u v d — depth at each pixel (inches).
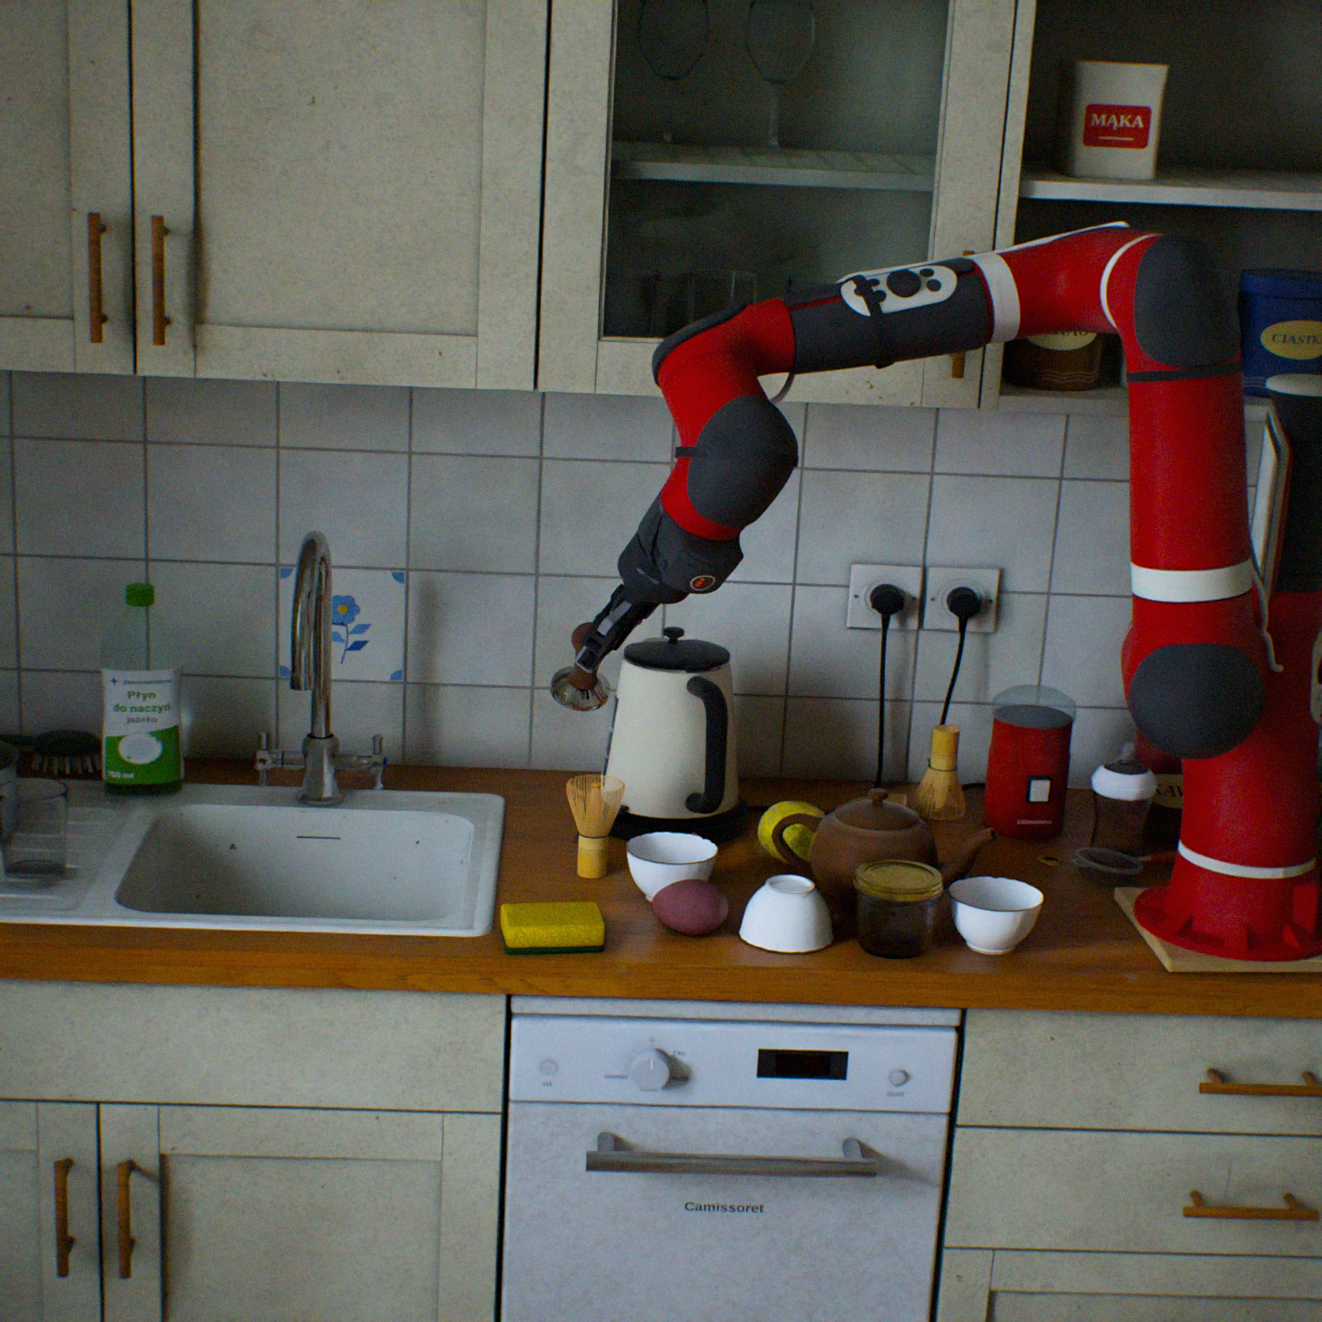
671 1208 98.65
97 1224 98.19
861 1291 100.10
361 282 97.24
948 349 89.94
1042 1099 97.69
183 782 112.44
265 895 110.42
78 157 95.10
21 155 95.32
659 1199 98.50
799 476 112.59
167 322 96.62
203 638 114.16
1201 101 107.73
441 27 94.29
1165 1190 99.15
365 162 95.79
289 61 94.52
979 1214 99.24
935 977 95.11
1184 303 84.42
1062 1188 98.98
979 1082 97.37
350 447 111.54
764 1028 96.16
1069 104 99.22
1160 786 110.03
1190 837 98.01
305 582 100.59
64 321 97.07
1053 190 97.15
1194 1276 100.45
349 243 96.75
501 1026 95.99
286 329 97.44
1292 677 95.13
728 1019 96.28
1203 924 97.76
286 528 112.64
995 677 115.92
